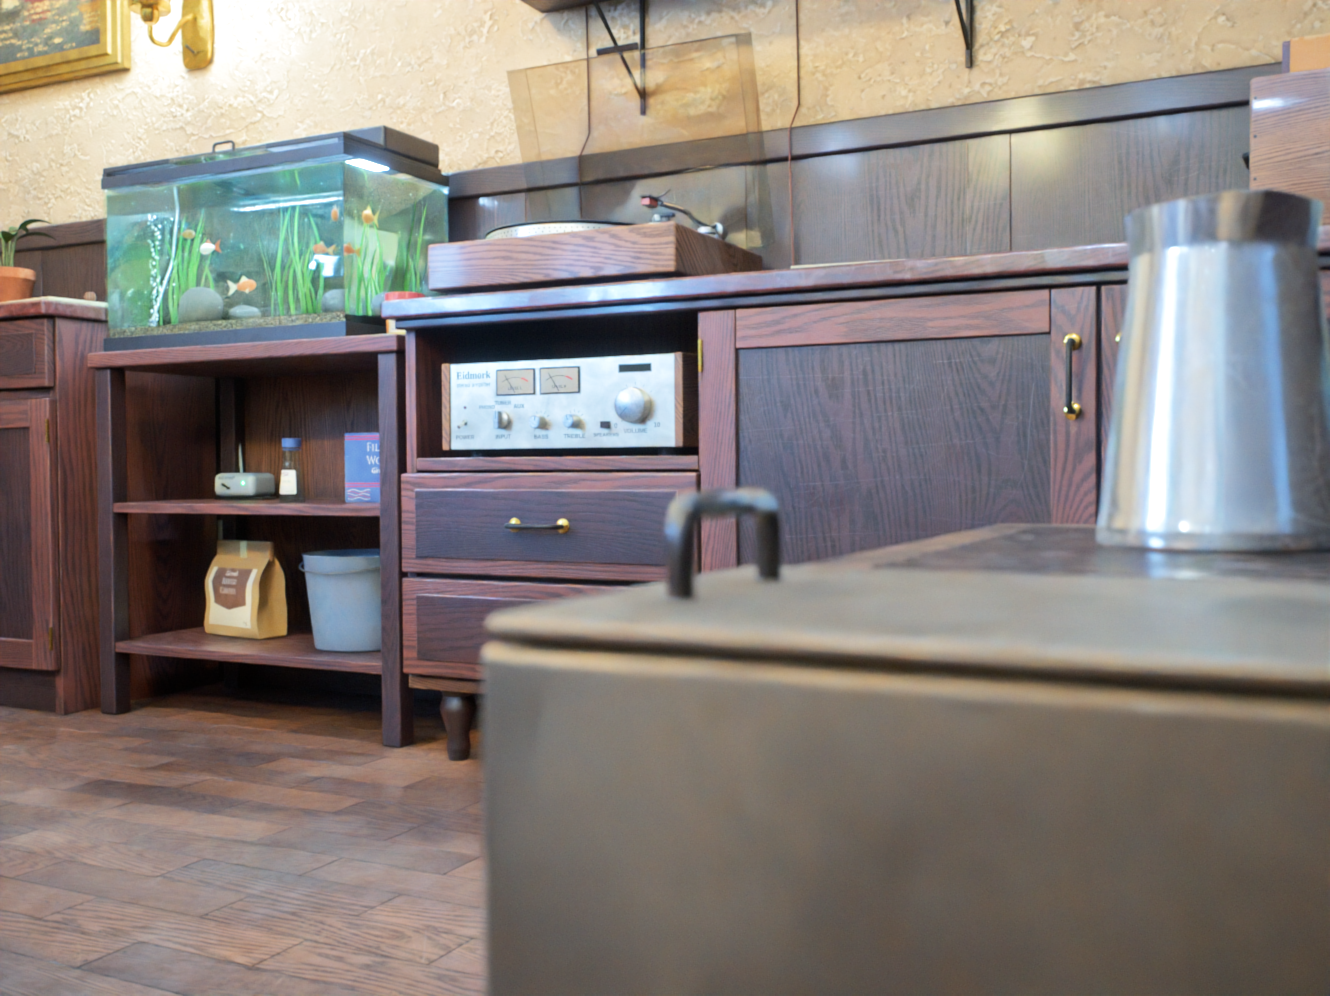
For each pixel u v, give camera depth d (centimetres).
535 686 29.5
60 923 134.7
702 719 27.6
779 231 223.5
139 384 263.6
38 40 306.8
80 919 135.7
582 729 29.0
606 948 28.8
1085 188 200.4
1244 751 22.8
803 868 26.6
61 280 306.0
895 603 31.9
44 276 308.6
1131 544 55.7
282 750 215.4
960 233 209.3
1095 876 24.0
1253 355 53.3
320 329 224.3
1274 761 22.6
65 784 193.5
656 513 182.8
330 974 120.5
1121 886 23.8
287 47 273.8
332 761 207.1
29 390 250.0
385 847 160.3
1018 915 24.7
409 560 203.1
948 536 66.9
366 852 158.3
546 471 239.4
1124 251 152.3
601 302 184.6
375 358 228.3
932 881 25.4
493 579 199.6
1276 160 150.0
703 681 27.6
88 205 302.3
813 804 26.5
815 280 169.7
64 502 247.9
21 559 250.2
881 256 215.3
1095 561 49.7
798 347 173.7
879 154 215.1
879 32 215.4
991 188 206.6
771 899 27.0
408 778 195.5
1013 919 24.7
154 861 155.4
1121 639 25.2
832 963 26.4
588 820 28.9
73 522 249.7
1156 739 23.5
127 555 249.6
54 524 246.1
